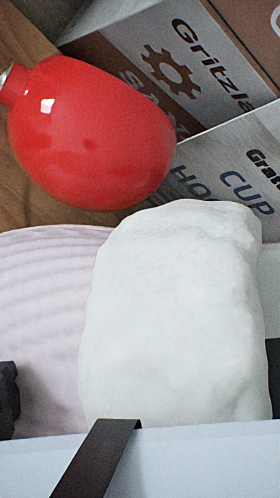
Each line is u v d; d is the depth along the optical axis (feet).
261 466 0.320
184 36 0.780
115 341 0.459
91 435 0.352
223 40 0.726
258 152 0.859
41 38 1.070
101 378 0.461
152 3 0.765
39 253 0.568
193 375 0.435
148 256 0.488
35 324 0.532
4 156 1.081
